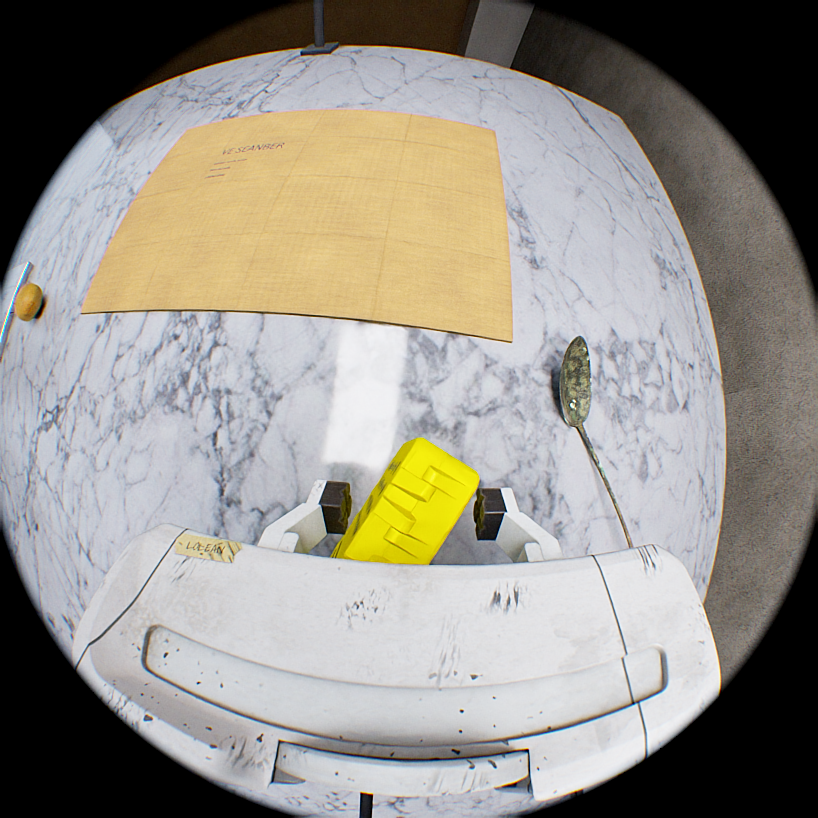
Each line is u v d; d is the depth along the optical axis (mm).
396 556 121
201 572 72
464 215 237
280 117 243
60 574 143
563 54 584
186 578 68
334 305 211
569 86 638
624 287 253
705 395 250
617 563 78
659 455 229
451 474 129
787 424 197
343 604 71
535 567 82
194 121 239
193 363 197
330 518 120
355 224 224
